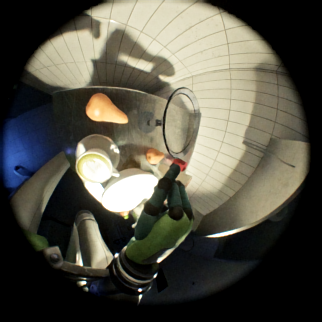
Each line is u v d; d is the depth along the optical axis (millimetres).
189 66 188
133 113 191
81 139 118
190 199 535
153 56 154
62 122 64
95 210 970
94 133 139
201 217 381
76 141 108
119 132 189
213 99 241
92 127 130
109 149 179
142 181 230
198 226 300
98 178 122
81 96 75
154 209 52
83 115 101
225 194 255
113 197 170
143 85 491
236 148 204
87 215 103
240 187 174
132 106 179
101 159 117
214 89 208
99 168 119
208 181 377
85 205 764
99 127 143
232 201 178
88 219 87
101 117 106
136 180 209
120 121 156
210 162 358
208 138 346
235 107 156
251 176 121
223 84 151
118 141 197
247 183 132
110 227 1512
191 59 133
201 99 302
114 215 1503
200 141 399
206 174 390
